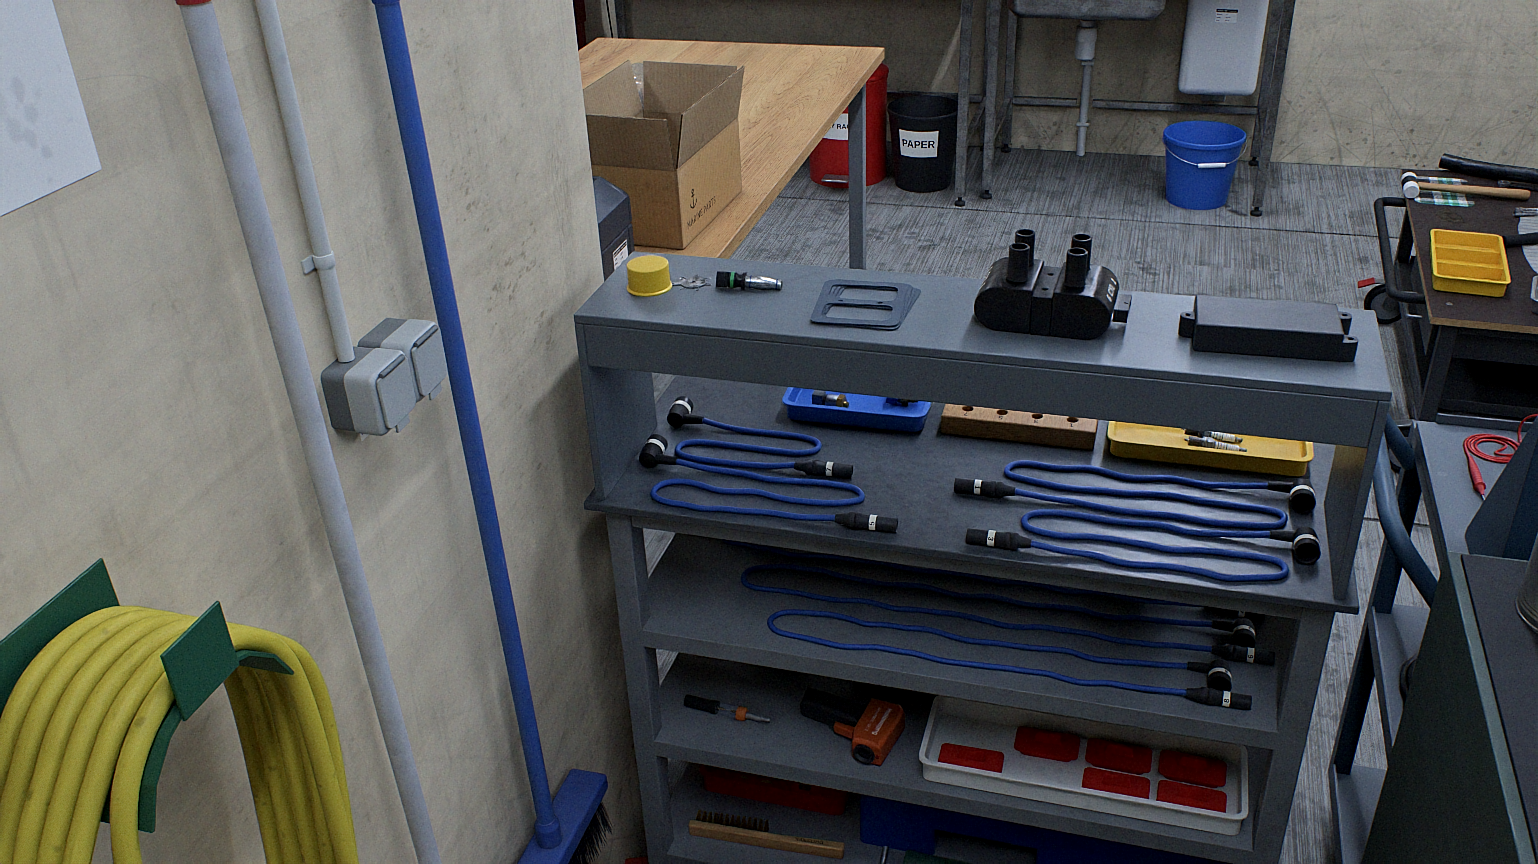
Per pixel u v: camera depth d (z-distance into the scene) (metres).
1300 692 1.606
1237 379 1.417
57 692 0.897
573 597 1.863
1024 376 1.487
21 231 0.886
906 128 4.904
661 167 2.271
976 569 1.656
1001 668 1.760
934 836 2.057
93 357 0.959
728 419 1.925
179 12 1.003
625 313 1.615
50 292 0.915
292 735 1.121
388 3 1.218
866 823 2.078
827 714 1.970
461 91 1.414
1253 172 5.071
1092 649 1.793
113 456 0.989
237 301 1.104
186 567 1.080
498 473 1.598
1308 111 5.028
